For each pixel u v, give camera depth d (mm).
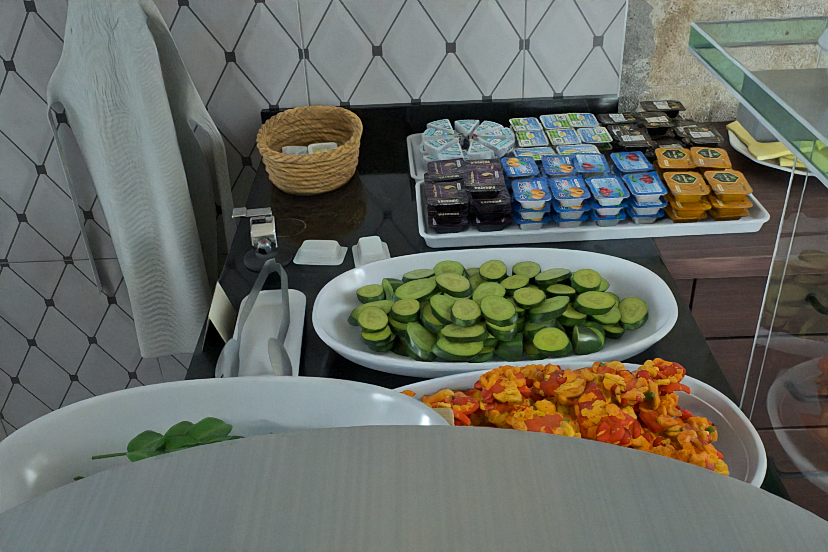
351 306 932
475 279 920
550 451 174
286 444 174
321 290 910
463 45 1312
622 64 1344
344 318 915
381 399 427
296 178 1183
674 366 718
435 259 970
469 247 1066
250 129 1381
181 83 1294
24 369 1637
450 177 1122
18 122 1368
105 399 431
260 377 441
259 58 1318
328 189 1208
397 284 918
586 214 1087
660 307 881
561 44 1314
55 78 1315
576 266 961
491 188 1053
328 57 1319
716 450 654
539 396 709
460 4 1279
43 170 1414
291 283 1008
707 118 1400
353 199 1197
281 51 1313
